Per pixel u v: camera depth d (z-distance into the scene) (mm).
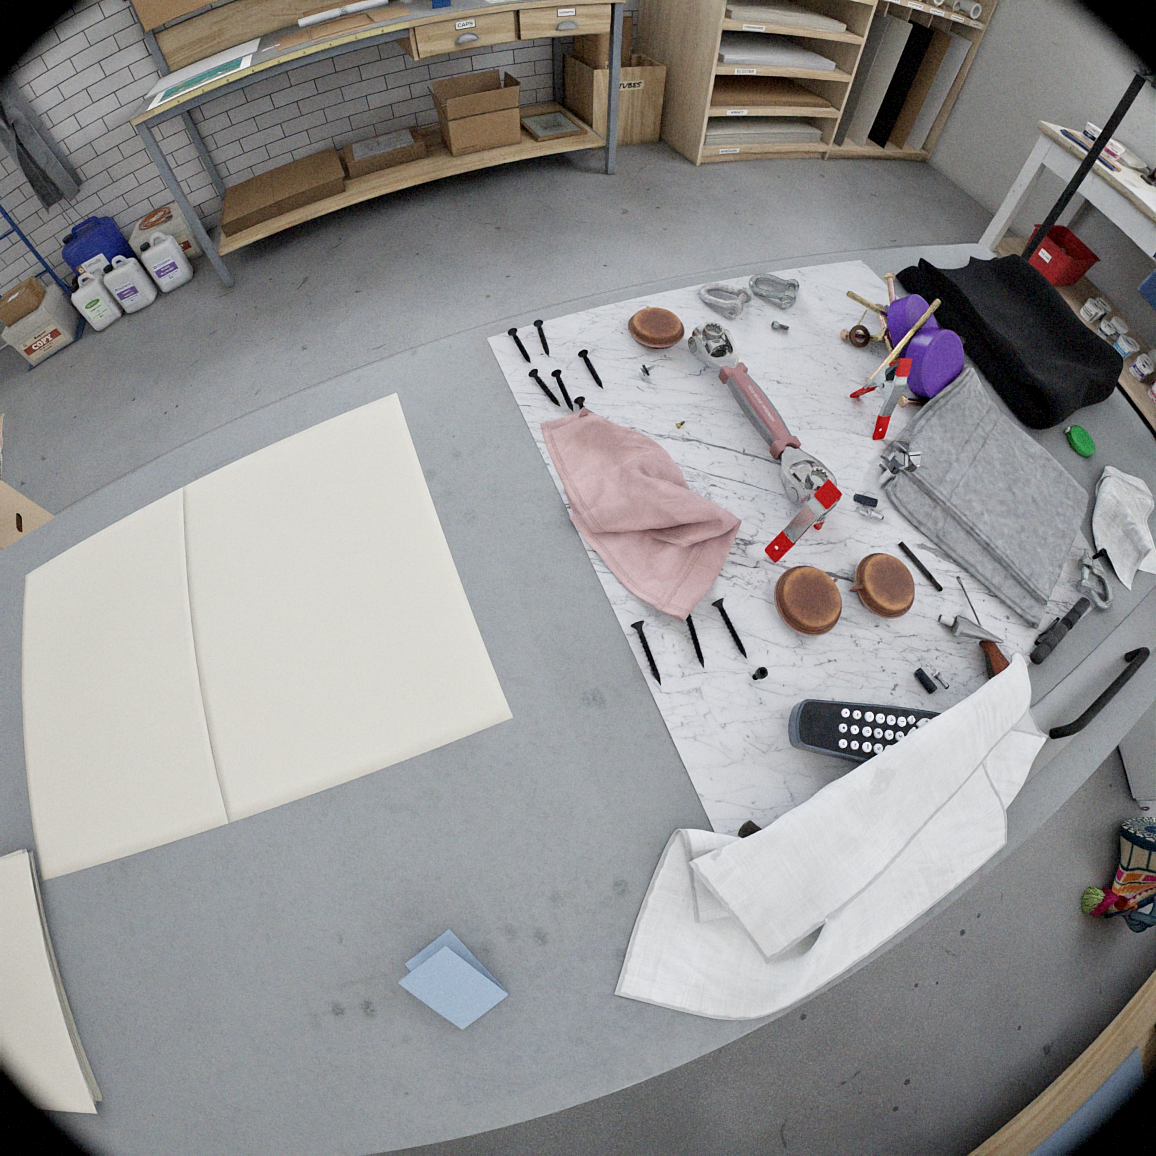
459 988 320
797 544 478
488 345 576
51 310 1704
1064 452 538
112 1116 243
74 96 1214
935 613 451
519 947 348
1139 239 1215
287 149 2031
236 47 1370
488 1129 284
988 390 573
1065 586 462
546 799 394
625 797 394
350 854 372
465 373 559
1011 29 1523
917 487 498
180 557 472
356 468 511
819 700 400
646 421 531
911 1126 797
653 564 463
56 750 387
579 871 372
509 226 2034
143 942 324
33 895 315
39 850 344
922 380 514
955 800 367
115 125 1448
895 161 2546
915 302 522
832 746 385
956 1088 827
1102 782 1132
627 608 454
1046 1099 632
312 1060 299
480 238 1999
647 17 1930
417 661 435
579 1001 331
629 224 2041
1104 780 1134
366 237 2038
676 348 574
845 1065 895
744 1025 319
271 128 1891
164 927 333
